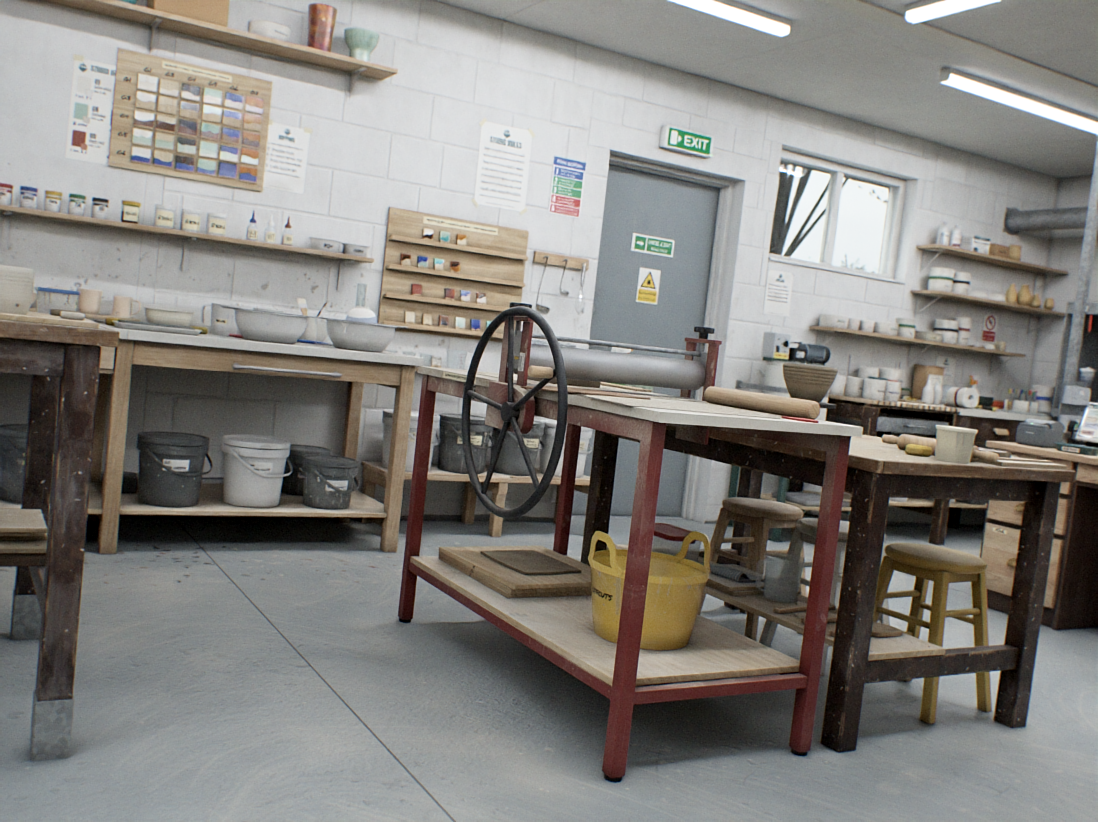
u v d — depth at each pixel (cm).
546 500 575.4
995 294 718.5
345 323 439.6
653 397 297.6
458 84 522.5
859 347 680.3
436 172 521.9
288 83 481.2
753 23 472.6
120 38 444.4
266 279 486.3
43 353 210.0
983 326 737.5
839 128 650.8
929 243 701.8
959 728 303.8
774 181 629.7
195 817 201.2
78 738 230.9
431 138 518.7
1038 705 335.1
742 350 632.1
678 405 262.7
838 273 663.9
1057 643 423.0
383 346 450.3
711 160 604.8
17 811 196.0
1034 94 557.6
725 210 628.9
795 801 239.6
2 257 431.8
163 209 448.3
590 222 569.3
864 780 256.7
